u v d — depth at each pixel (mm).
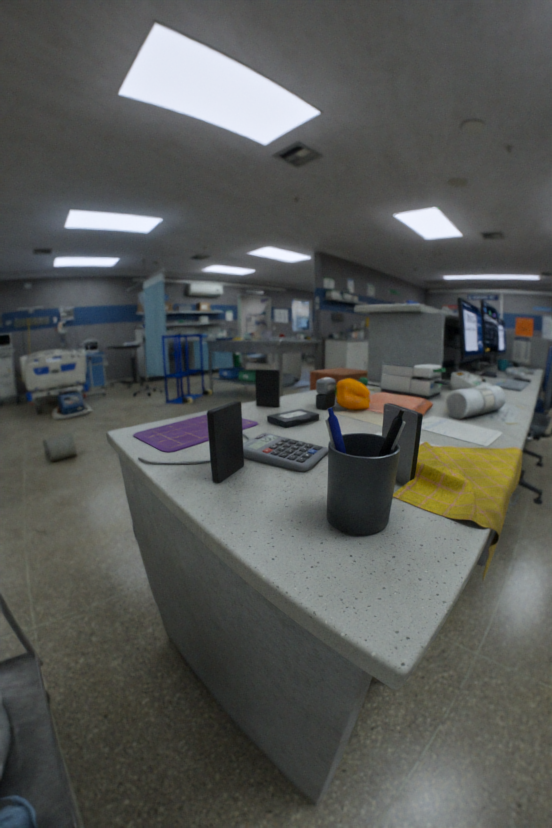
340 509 335
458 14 688
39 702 451
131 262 5566
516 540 1264
